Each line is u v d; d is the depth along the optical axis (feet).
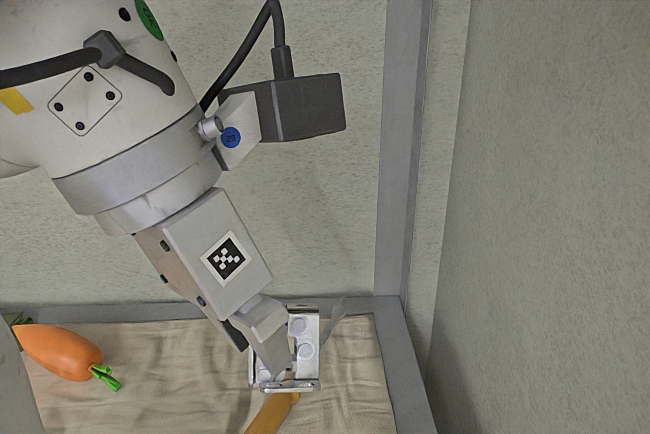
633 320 0.832
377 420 1.481
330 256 2.016
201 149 0.767
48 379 1.634
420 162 1.841
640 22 0.795
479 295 1.584
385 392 1.573
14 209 1.861
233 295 0.814
